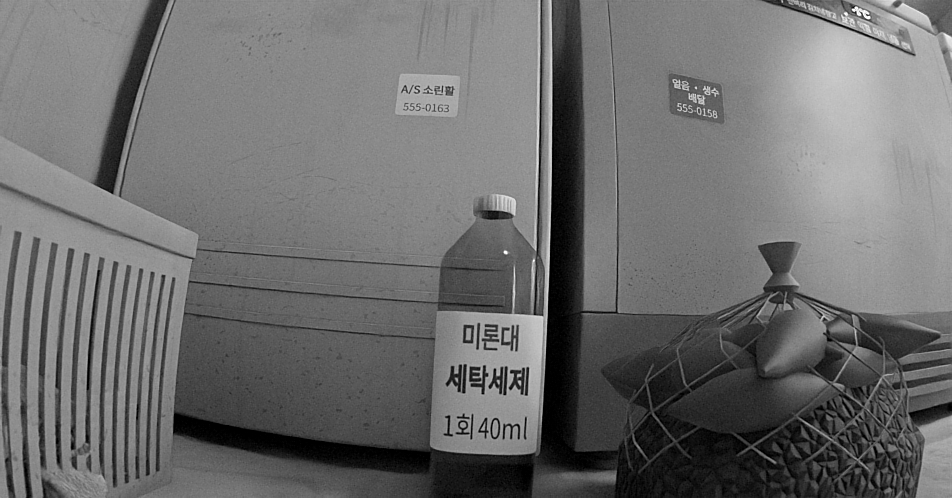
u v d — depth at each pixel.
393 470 0.562
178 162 0.600
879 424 0.316
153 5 0.680
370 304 0.577
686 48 0.692
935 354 0.602
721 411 0.320
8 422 0.180
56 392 0.288
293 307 0.573
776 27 0.713
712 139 0.666
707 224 0.642
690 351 0.400
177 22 0.641
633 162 0.653
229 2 0.648
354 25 0.644
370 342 0.569
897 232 0.656
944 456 0.400
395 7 0.651
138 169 0.596
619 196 0.644
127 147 0.602
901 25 0.742
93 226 0.272
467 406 0.442
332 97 0.623
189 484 0.382
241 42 0.635
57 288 0.236
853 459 0.294
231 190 0.595
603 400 0.596
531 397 0.452
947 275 0.647
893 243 0.652
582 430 0.588
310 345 0.565
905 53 0.733
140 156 0.599
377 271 0.585
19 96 0.413
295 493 0.426
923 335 0.327
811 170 0.666
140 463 0.324
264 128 0.612
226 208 0.591
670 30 0.697
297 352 0.563
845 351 0.346
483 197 0.513
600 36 0.688
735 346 0.382
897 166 0.679
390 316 0.576
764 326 0.363
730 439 0.325
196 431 0.591
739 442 0.321
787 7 0.723
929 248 0.655
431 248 0.592
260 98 0.620
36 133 0.458
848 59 0.714
